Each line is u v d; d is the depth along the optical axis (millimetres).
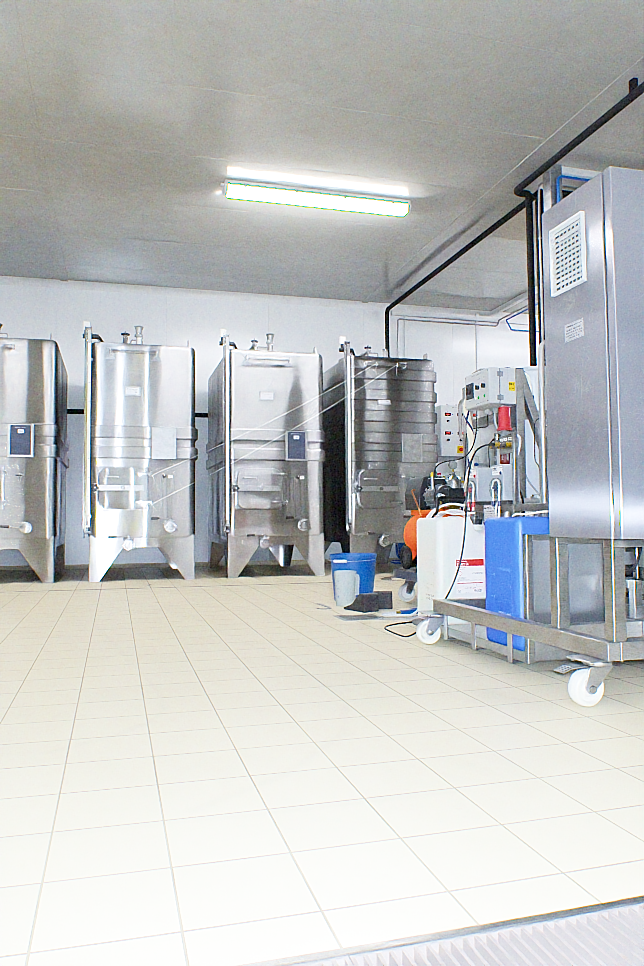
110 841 1184
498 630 2631
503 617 2489
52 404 6123
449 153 5114
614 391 1973
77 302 7855
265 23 3739
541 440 3511
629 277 1989
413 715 1937
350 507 6708
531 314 5490
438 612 2989
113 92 4338
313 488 6670
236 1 3573
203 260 7220
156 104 4472
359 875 1067
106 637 3250
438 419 8789
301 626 3550
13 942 895
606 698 2093
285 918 952
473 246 6575
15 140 4875
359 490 6643
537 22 3737
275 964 850
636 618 2402
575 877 1052
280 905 984
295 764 1557
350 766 1542
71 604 4519
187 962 856
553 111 4577
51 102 4432
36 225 6306
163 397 6358
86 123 4678
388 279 7828
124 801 1354
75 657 2780
